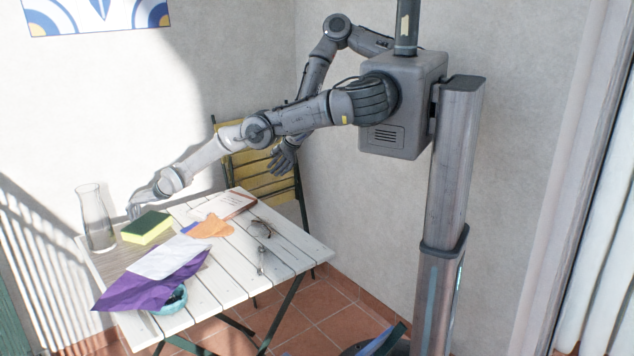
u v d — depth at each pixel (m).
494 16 1.258
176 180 1.265
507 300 1.502
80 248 1.362
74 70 1.523
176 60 1.729
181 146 1.864
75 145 1.606
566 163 1.315
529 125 1.267
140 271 1.250
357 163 1.931
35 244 1.635
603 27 1.152
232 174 1.950
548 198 1.320
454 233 1.218
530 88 1.235
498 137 1.356
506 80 1.284
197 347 1.207
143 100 1.702
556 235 1.417
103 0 1.500
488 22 1.277
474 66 1.352
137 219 1.443
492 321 1.580
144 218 1.450
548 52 1.170
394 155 1.148
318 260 1.295
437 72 1.137
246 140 1.131
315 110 1.052
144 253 1.333
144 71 1.668
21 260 1.623
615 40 1.139
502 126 1.335
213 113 1.904
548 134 1.231
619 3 1.110
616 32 1.133
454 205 1.174
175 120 1.809
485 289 1.564
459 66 1.394
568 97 1.168
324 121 1.051
